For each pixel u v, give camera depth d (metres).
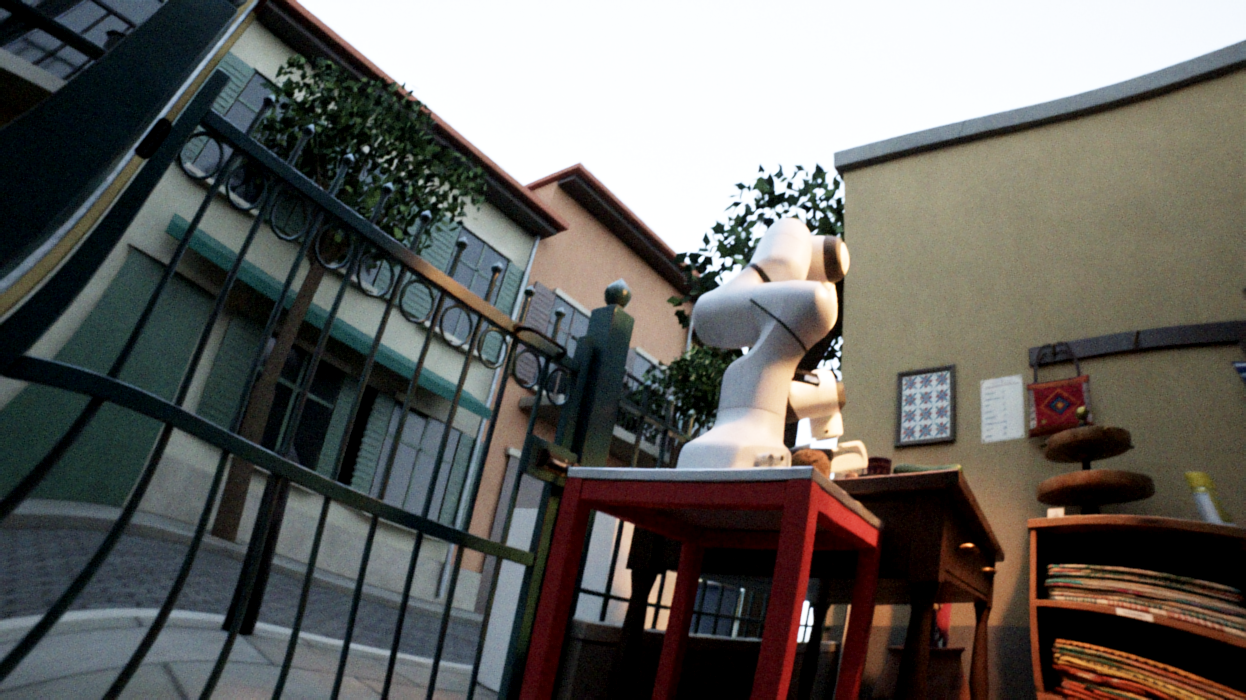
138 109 0.689
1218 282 1.973
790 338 1.006
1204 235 2.070
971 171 3.001
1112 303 2.190
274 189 0.892
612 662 1.155
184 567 0.680
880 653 2.159
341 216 0.990
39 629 0.585
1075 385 2.094
